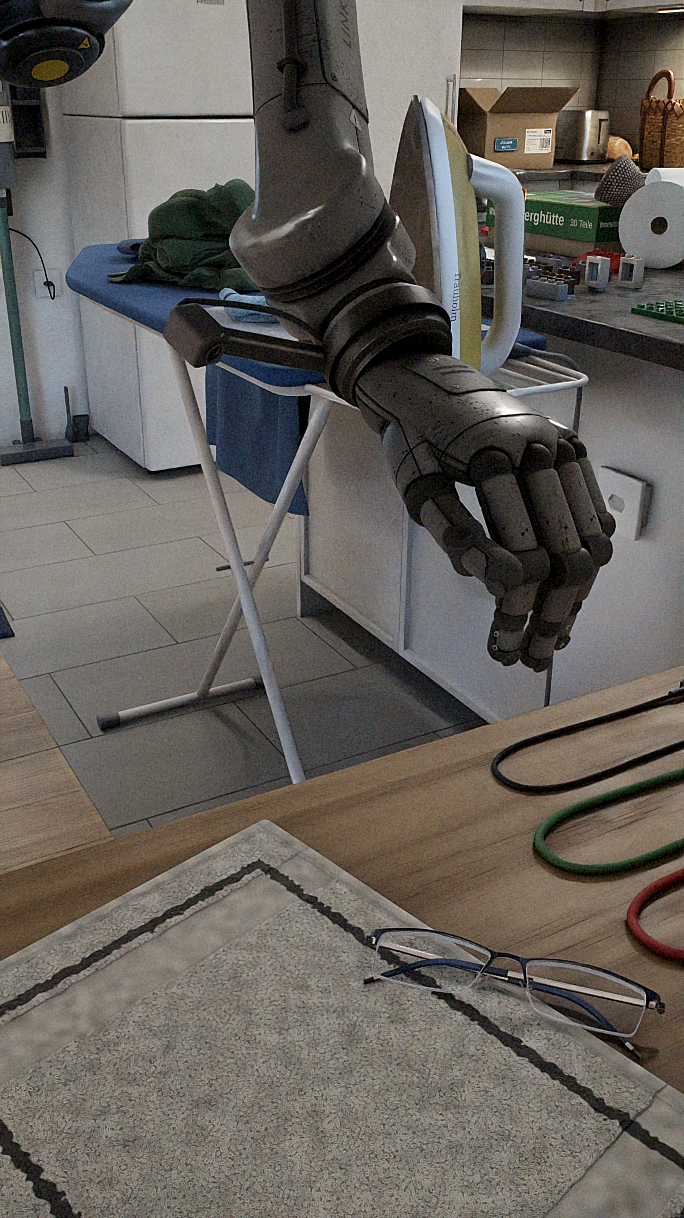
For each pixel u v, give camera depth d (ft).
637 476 5.114
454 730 7.149
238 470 6.880
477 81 14.003
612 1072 1.536
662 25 13.719
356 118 1.831
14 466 12.163
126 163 10.303
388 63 11.369
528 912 1.857
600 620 5.559
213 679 7.196
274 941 1.771
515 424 1.497
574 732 2.382
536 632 1.519
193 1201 1.355
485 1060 1.555
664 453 4.934
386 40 11.265
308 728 7.160
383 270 1.684
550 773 2.238
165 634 8.399
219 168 10.697
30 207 12.000
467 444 1.470
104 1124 1.456
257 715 7.308
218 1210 1.344
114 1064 1.546
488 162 3.587
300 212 1.703
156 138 10.300
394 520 7.162
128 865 1.966
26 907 1.864
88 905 1.869
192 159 10.537
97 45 2.870
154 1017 1.625
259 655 5.760
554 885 1.921
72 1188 1.370
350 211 1.684
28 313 12.418
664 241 5.490
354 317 1.642
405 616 7.230
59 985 1.682
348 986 1.683
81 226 11.887
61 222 12.218
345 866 1.966
